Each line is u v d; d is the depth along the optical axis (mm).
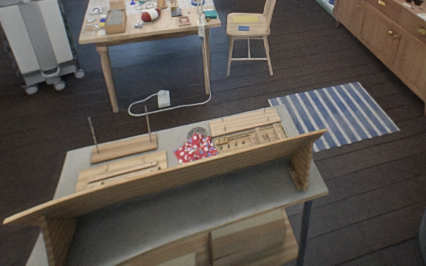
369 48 3328
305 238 1531
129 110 2708
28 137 2462
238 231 1576
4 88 2899
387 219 2031
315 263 1812
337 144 2487
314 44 3678
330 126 2637
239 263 1602
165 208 1257
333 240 1911
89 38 2254
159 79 3055
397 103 2913
